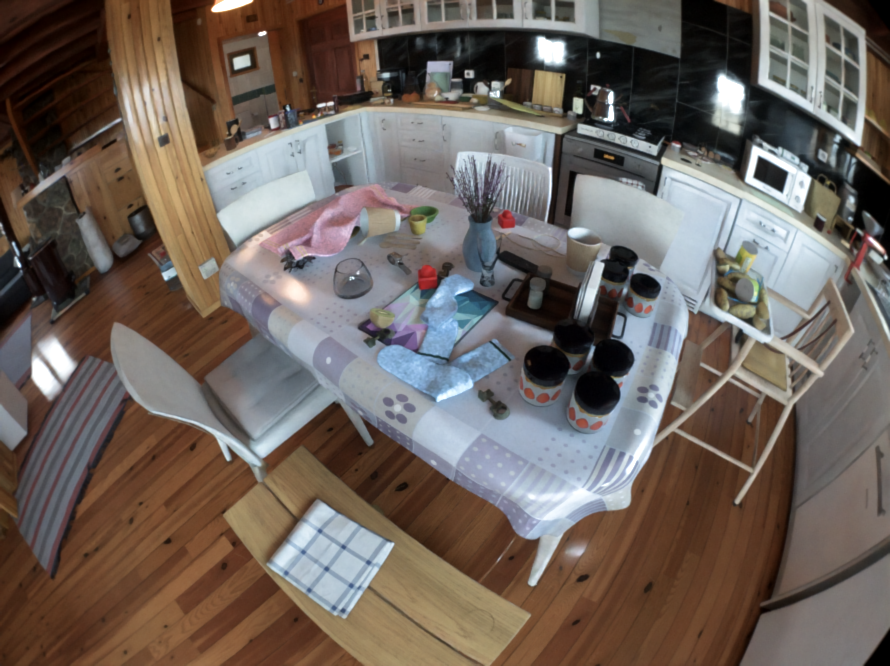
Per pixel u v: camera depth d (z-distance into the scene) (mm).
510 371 740
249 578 1011
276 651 802
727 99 1324
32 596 533
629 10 1366
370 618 616
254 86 5504
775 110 1091
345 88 3450
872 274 743
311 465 920
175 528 1123
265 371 1104
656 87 1640
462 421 655
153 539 1062
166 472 1323
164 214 1645
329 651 827
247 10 2596
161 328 2106
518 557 1071
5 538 695
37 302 2782
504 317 859
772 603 556
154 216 1786
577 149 1825
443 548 1123
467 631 585
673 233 1122
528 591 970
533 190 1386
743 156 1434
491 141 2194
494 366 746
